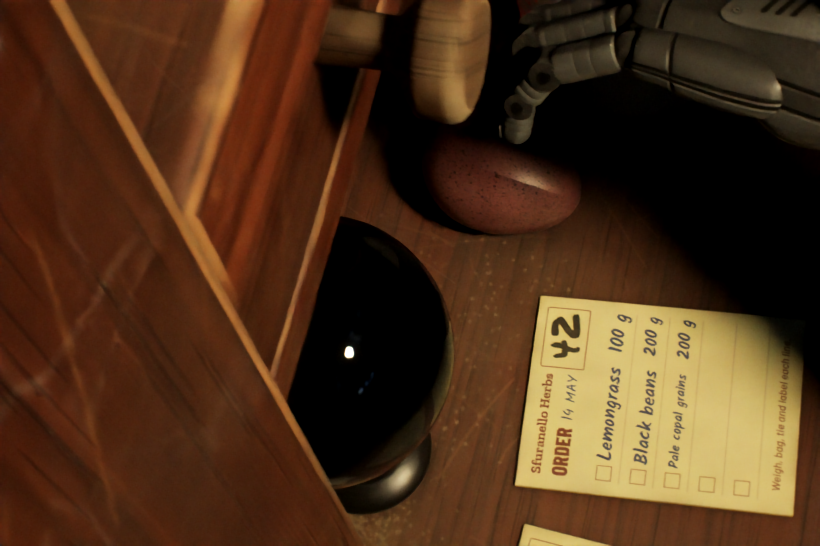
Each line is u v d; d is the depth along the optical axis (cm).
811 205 82.7
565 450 78.9
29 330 14.9
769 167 83.8
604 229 83.6
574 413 79.6
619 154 85.2
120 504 17.8
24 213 14.4
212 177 20.0
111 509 17.5
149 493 18.6
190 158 19.8
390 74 88.7
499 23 89.2
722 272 81.9
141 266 17.2
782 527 76.5
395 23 32.0
